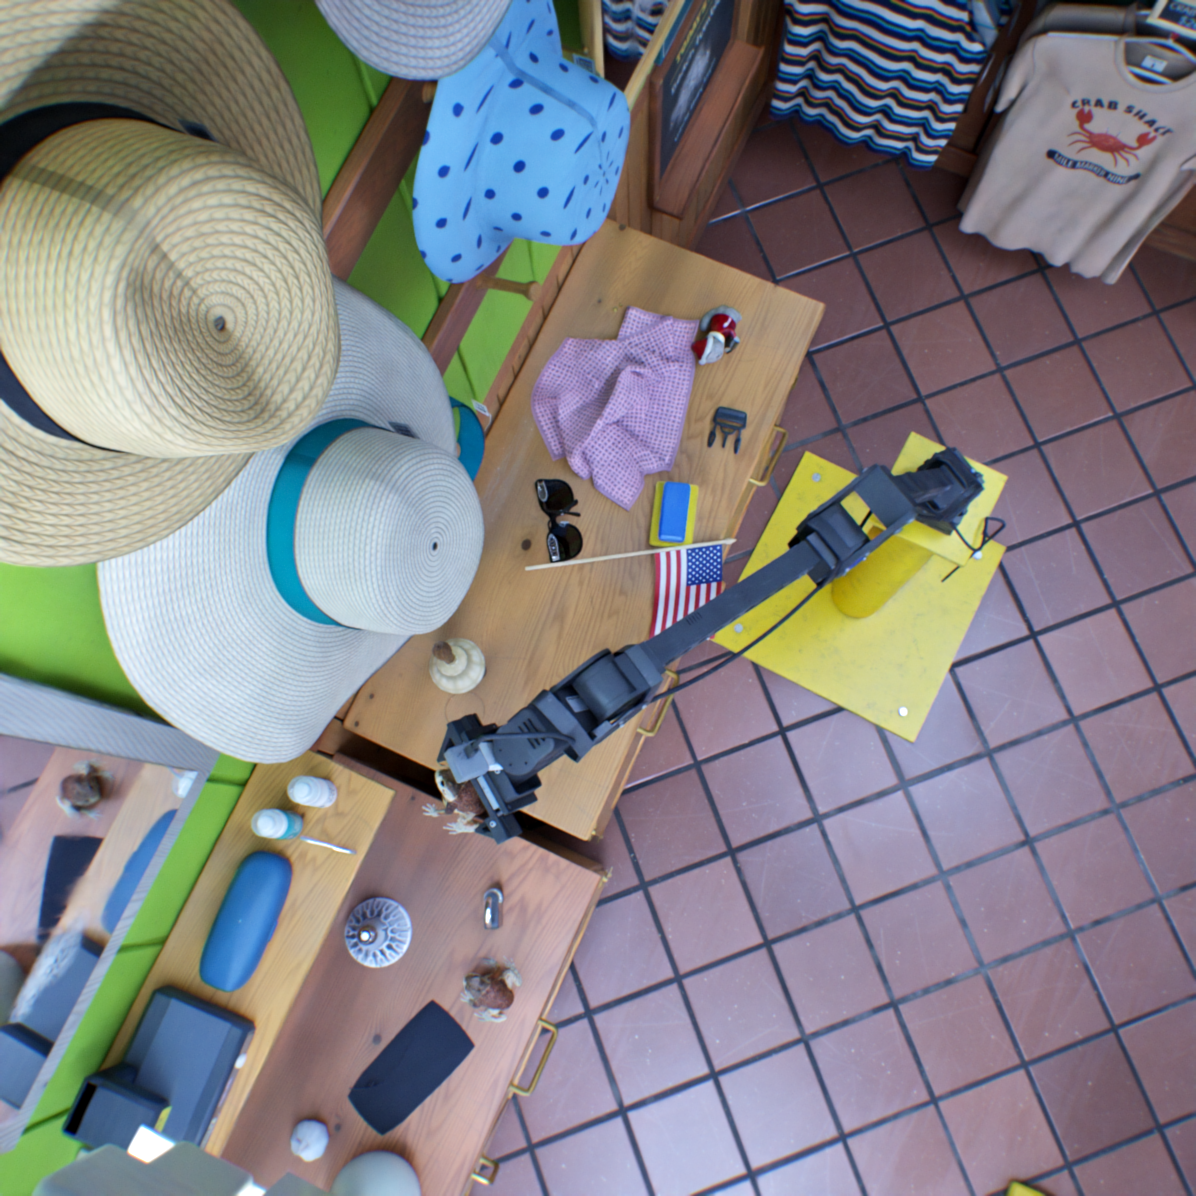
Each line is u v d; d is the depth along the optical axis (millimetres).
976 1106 2363
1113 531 2635
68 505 680
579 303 1828
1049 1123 2353
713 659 2598
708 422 1774
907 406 2723
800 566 1411
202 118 672
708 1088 2388
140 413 573
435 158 963
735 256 2827
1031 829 2487
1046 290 2779
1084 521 2644
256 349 646
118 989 1298
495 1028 1617
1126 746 2522
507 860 1670
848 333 2770
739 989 2431
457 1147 1582
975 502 1917
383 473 890
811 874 2480
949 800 2507
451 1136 1586
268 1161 1586
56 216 540
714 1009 2423
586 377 1781
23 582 815
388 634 1107
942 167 2854
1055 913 2446
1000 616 2598
